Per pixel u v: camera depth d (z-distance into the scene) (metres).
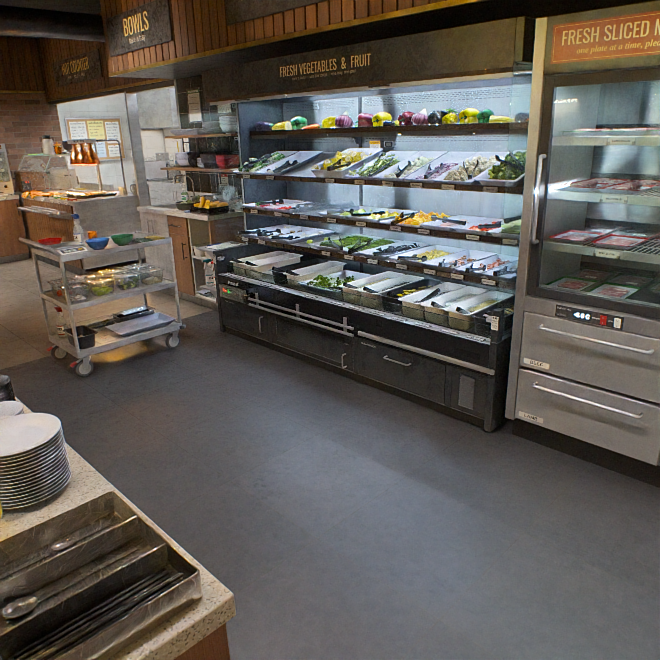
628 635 1.797
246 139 4.424
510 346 2.961
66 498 1.103
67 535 0.991
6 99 7.837
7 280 6.753
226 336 4.628
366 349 3.525
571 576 2.049
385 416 3.257
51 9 6.236
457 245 3.753
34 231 7.635
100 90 6.933
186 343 4.500
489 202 3.508
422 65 2.792
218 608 0.841
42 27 5.688
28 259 7.924
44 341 4.644
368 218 3.595
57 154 6.946
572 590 1.986
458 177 3.036
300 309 3.881
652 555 2.131
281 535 2.317
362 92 3.956
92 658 0.735
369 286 3.690
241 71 3.759
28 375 3.976
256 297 4.183
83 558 0.916
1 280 6.763
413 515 2.412
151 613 0.790
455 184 3.064
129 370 4.011
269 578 2.092
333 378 3.780
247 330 4.411
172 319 4.368
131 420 3.299
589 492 2.519
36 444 1.060
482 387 2.977
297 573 2.112
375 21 3.071
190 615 0.824
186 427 3.202
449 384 3.129
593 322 2.489
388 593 2.006
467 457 2.824
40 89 8.100
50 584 0.882
